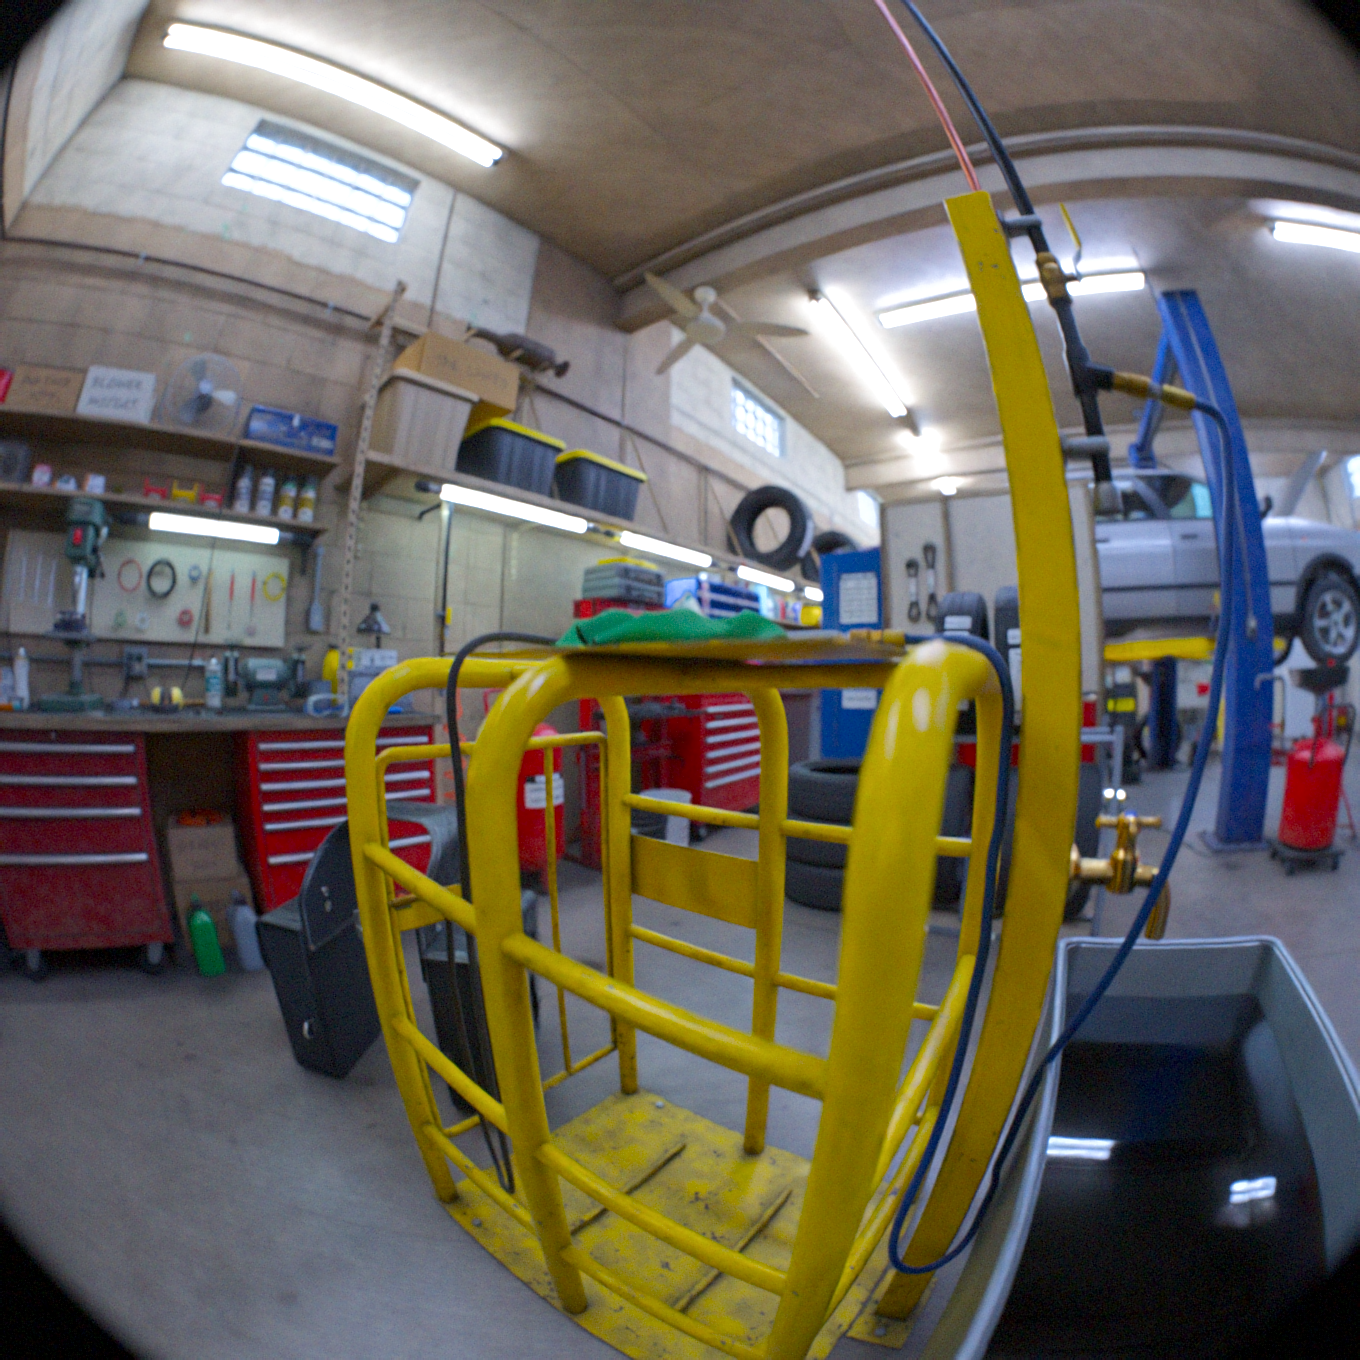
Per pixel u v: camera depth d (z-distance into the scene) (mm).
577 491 2929
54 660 1115
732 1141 927
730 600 4003
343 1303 302
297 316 1915
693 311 3128
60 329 910
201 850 1412
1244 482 2071
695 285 3269
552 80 1800
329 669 2062
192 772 1622
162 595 1503
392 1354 230
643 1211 366
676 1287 507
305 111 1514
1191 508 6156
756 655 659
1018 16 1029
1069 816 410
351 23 1053
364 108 1667
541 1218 441
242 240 1567
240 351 1712
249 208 1538
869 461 7256
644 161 2491
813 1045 1308
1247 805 1946
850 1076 249
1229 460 332
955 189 2257
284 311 1853
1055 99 1481
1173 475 3090
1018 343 441
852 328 4278
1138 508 3966
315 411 2077
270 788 1478
